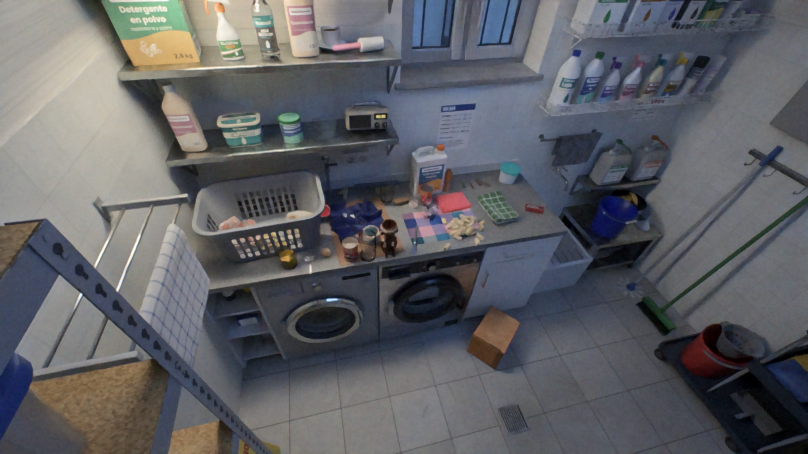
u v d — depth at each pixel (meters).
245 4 1.389
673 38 1.951
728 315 2.264
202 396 0.659
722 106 2.130
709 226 2.299
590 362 2.296
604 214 2.450
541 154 2.339
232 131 1.523
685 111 2.345
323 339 2.066
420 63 1.886
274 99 1.667
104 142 1.126
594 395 2.144
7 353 0.301
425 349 2.323
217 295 1.863
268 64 1.322
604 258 2.833
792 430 1.938
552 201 2.723
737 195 2.118
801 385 1.689
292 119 1.560
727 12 1.797
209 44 1.447
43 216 0.847
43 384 0.541
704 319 2.418
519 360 2.289
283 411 2.022
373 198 2.054
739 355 2.011
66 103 0.981
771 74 1.885
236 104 1.642
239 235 1.515
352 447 1.903
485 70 1.916
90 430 0.498
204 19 1.392
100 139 1.108
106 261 1.052
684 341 2.305
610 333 2.454
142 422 0.507
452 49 1.852
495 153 2.236
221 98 1.607
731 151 2.117
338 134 1.696
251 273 1.634
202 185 1.900
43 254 0.349
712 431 2.022
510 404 2.090
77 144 1.001
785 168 1.868
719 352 2.239
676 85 2.047
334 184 2.084
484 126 2.067
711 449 1.956
